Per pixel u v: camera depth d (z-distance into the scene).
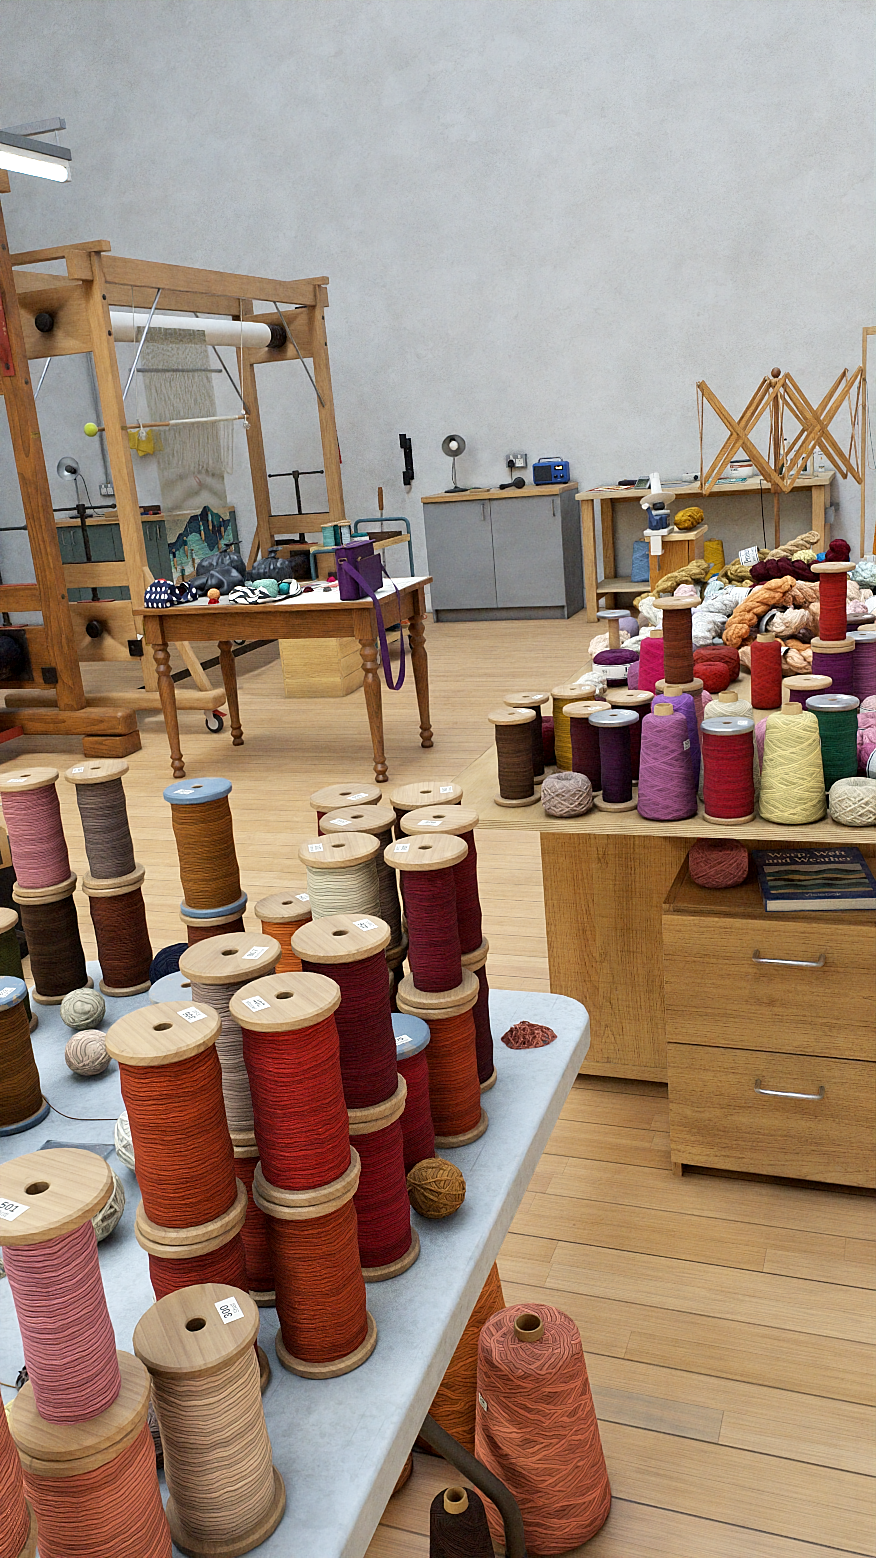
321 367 8.007
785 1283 2.065
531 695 2.160
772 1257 2.130
